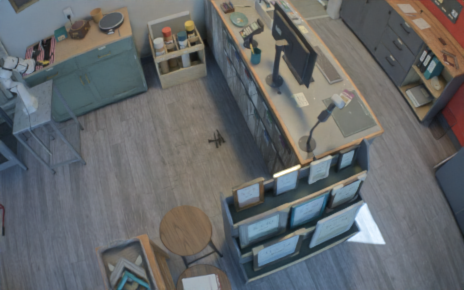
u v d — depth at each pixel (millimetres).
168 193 2665
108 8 2607
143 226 2514
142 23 2928
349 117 1935
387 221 2493
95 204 2601
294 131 1889
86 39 2442
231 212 1727
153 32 2991
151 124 3012
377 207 2565
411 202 2568
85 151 2868
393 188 2649
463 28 2208
